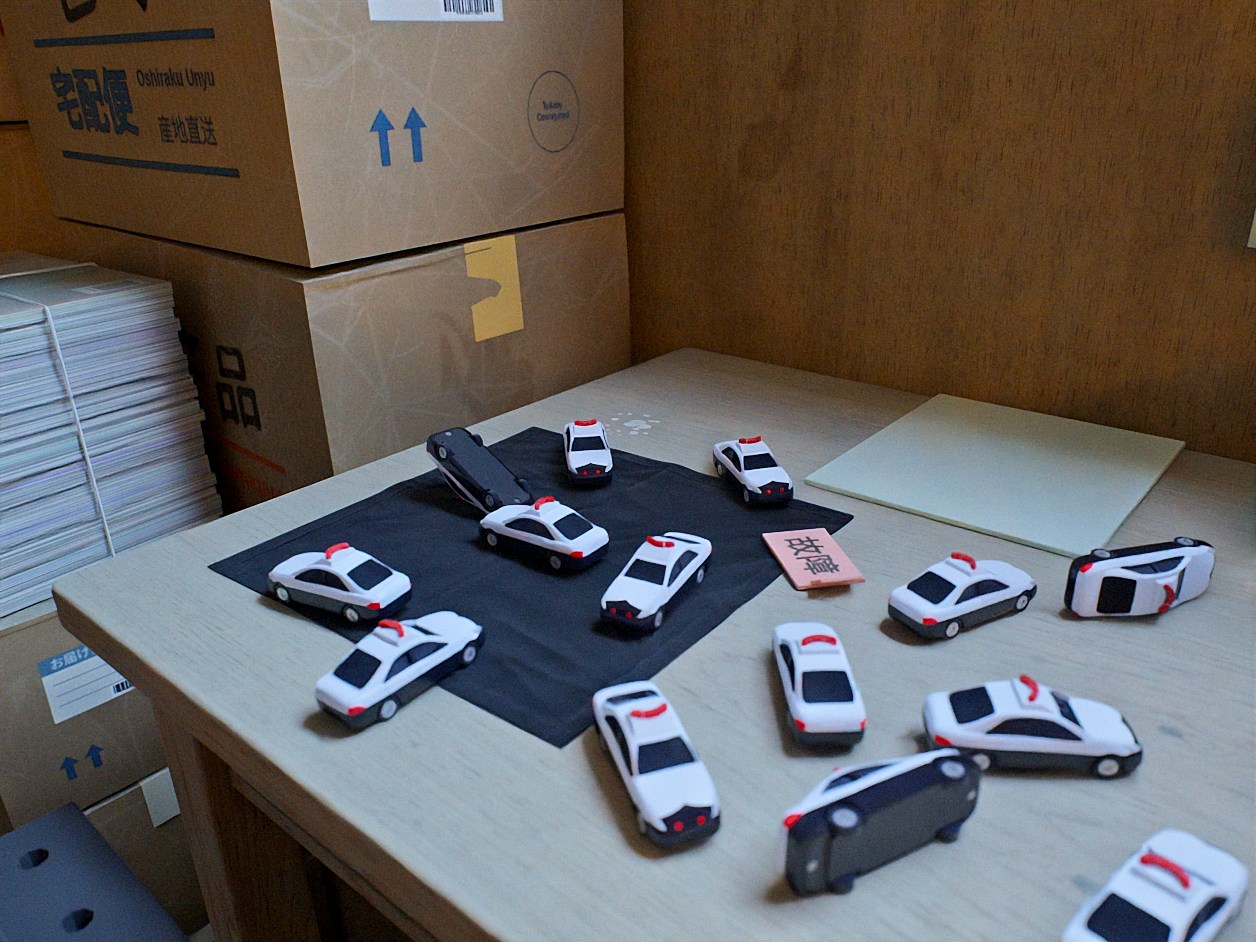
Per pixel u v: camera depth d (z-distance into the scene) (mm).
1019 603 458
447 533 550
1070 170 641
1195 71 579
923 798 317
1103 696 401
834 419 705
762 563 508
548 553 505
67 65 767
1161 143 603
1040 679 412
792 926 300
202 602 488
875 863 316
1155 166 609
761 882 316
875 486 587
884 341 769
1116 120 615
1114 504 556
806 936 296
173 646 452
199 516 780
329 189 634
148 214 765
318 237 638
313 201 629
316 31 600
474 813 348
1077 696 401
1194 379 633
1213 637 438
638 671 423
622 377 807
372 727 394
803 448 655
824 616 462
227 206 681
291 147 609
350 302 671
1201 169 593
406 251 723
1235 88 569
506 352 782
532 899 312
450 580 499
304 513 580
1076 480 588
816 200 769
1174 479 595
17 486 667
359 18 619
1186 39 577
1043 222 663
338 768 371
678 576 463
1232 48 564
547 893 314
